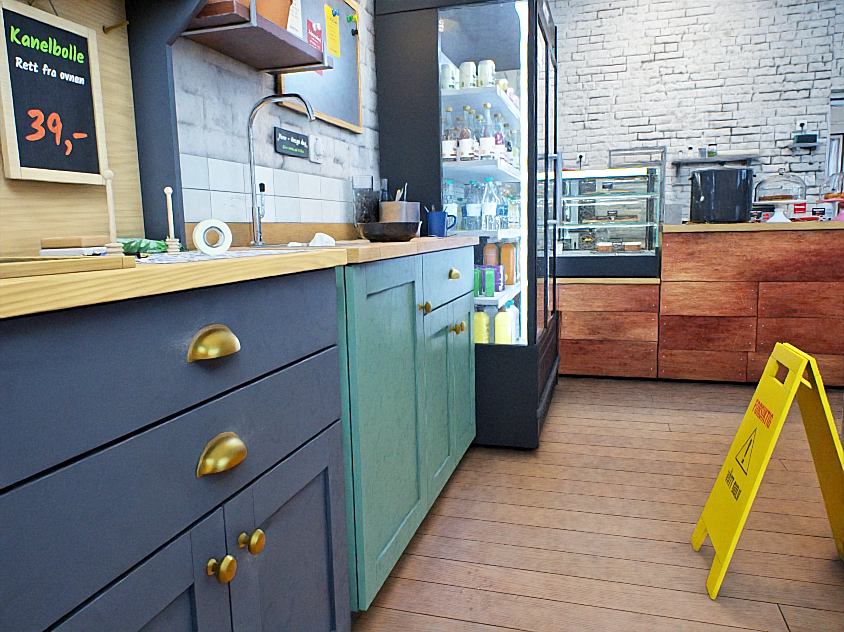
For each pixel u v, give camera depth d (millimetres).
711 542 1827
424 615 1516
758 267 3411
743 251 3422
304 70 1703
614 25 6095
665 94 6060
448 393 2061
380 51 2490
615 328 3677
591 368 3750
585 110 6289
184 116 1413
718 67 5891
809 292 3356
